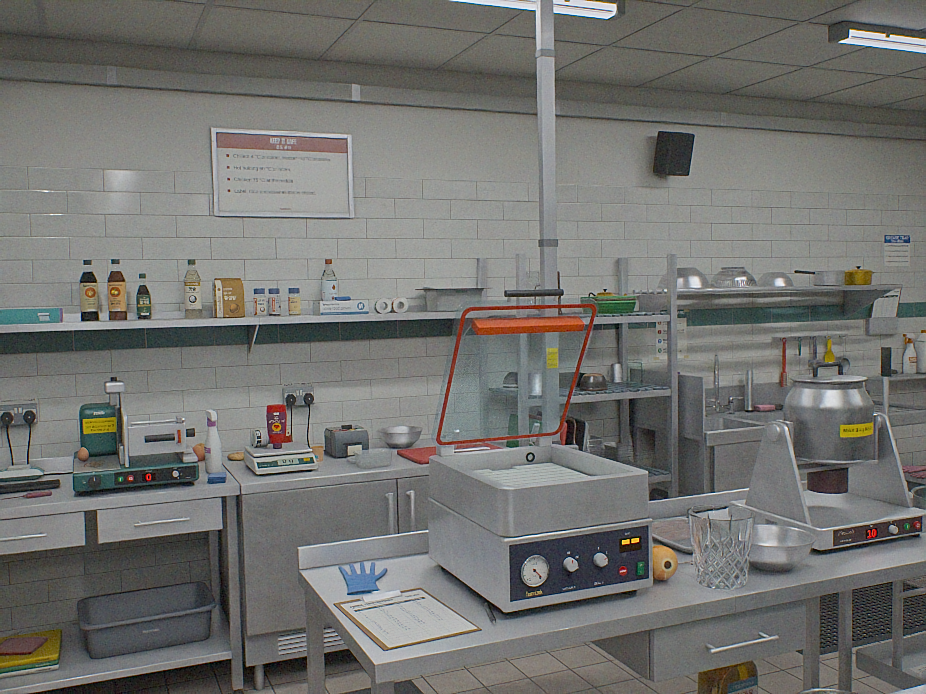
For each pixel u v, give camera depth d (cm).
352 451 405.5
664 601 211.8
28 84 381.3
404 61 435.3
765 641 213.8
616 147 496.8
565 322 229.0
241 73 415.7
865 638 408.3
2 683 334.0
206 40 392.9
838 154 560.3
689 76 478.0
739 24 385.5
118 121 395.9
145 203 401.9
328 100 431.5
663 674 207.9
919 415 500.8
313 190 430.7
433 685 370.9
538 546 202.6
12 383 384.3
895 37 394.8
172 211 406.6
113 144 395.5
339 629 204.1
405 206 450.1
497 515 201.3
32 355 386.8
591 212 492.5
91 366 396.3
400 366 453.1
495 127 467.5
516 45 411.2
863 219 571.0
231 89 409.4
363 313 420.4
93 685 377.5
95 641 353.1
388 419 451.9
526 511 201.1
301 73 426.6
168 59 402.9
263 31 381.5
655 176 507.7
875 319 574.3
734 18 376.8
